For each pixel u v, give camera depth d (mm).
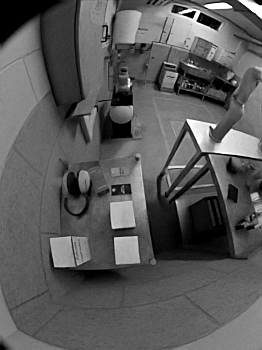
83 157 811
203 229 1070
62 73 216
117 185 534
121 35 725
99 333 133
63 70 206
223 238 1234
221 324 131
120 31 649
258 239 559
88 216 464
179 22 815
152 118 1967
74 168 516
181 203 1303
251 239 548
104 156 1520
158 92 2413
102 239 447
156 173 1591
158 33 1143
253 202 638
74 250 289
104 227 465
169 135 1889
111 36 513
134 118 1882
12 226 155
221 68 2012
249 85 352
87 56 239
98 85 596
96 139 1234
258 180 729
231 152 775
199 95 2880
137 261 361
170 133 1912
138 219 507
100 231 456
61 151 462
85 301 275
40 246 259
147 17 677
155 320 196
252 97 1598
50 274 262
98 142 1351
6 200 143
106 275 605
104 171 545
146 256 462
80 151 739
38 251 241
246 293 199
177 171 1672
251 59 1238
